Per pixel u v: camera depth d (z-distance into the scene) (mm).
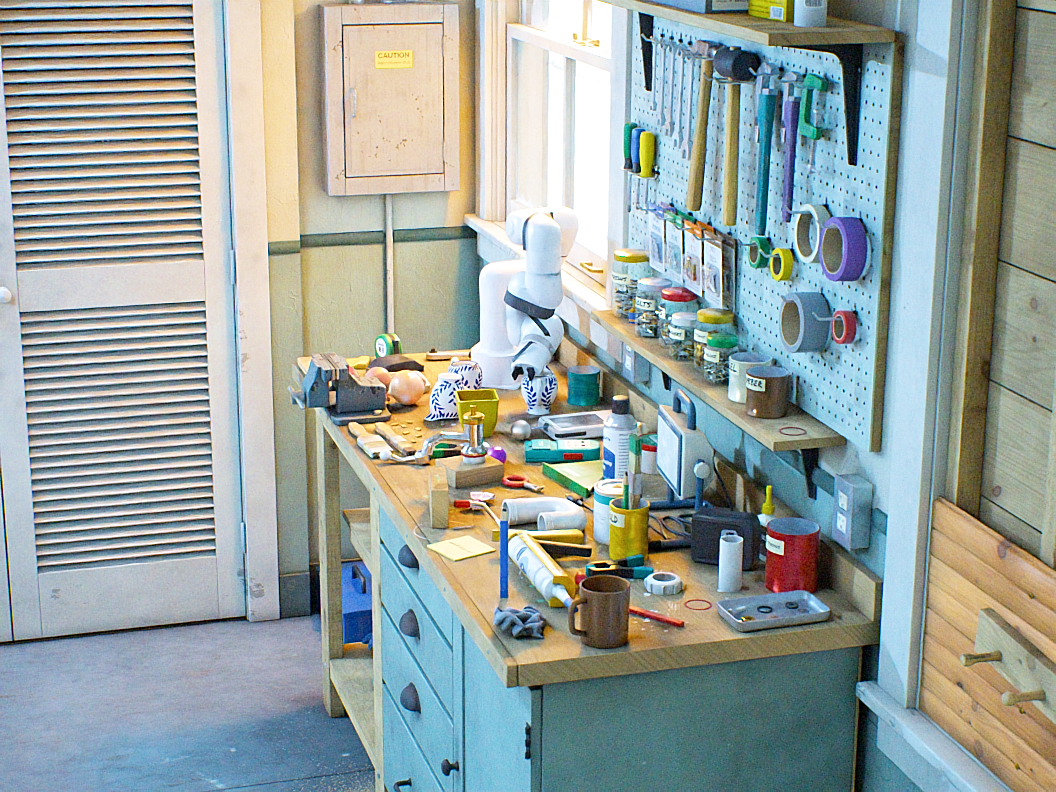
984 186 2882
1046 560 2778
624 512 3467
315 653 5327
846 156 3193
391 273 5440
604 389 4480
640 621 3236
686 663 3156
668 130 3886
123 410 5294
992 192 2889
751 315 3621
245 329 5292
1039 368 2836
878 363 3159
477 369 4414
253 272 5255
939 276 2952
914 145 2974
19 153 5021
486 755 3456
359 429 4203
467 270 5522
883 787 3294
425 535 3624
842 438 3321
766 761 3288
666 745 3222
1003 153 2876
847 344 3243
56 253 5131
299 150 5292
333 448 4745
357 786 4592
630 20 4157
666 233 3994
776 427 3363
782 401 3413
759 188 3439
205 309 5269
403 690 3968
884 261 3112
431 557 3514
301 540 5526
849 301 3223
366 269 5437
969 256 2921
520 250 4989
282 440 5429
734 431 3805
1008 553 2840
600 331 4488
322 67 5212
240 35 5074
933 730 3078
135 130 5106
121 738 4827
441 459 3940
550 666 3086
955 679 3024
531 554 3384
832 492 3380
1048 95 2757
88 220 5121
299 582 5543
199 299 5256
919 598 3100
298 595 5553
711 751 3251
